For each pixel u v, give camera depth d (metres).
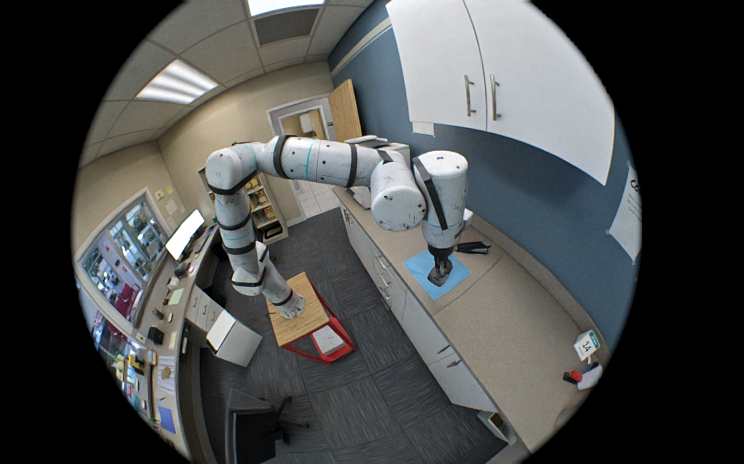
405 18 0.248
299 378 1.007
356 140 1.233
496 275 0.589
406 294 0.861
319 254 2.262
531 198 0.451
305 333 0.655
